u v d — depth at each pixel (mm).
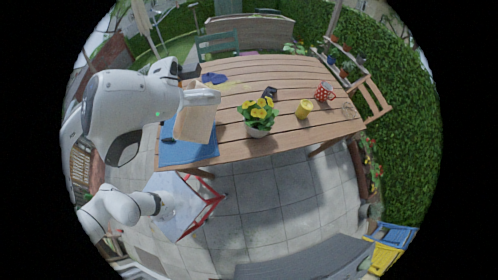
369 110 1193
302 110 453
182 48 2425
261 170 1136
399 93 529
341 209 920
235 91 570
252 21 1505
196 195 504
